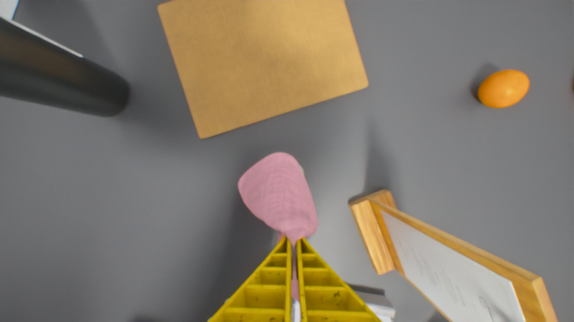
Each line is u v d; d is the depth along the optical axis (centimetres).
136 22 31.5
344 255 32.7
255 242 32.6
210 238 32.6
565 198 32.6
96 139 32.1
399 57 31.8
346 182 32.4
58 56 21.1
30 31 19.5
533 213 32.6
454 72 31.9
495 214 32.6
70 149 32.1
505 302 13.3
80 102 24.8
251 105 31.6
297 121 32.1
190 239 32.6
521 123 32.2
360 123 32.1
